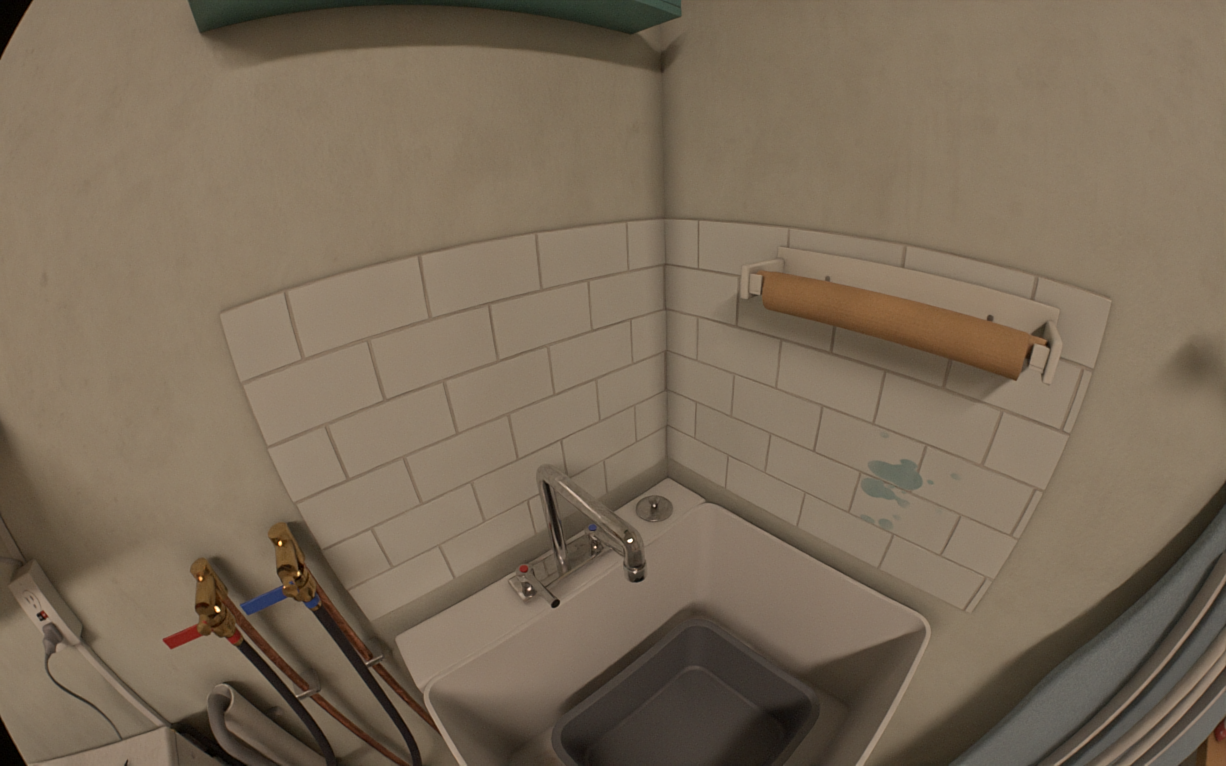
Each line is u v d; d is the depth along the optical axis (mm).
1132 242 211
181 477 263
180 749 155
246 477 324
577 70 459
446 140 387
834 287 402
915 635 490
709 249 604
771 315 565
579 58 453
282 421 343
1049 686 289
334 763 332
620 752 580
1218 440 157
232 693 283
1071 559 324
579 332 599
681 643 703
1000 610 410
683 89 534
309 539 393
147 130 149
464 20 338
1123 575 264
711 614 851
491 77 391
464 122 393
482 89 390
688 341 698
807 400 567
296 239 312
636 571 429
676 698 680
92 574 156
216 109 199
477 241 457
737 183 536
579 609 594
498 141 429
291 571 313
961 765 373
